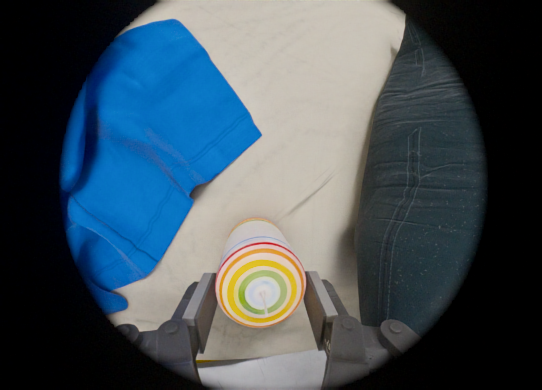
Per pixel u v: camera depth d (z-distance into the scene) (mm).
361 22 187
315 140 179
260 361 298
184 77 156
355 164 186
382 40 191
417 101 139
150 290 158
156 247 155
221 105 162
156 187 156
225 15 164
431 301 82
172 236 159
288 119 175
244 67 168
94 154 147
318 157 180
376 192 148
